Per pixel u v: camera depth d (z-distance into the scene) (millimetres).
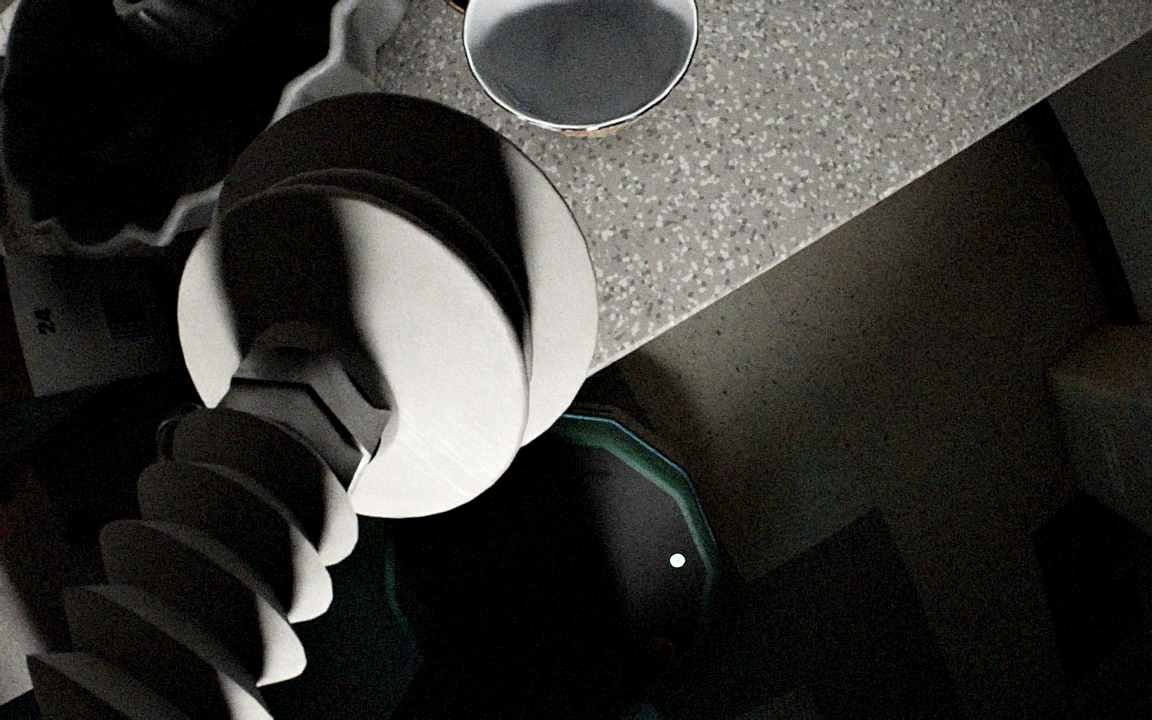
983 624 1193
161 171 308
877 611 1212
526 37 267
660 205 294
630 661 1003
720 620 1241
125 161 300
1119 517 1140
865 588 1210
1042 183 1106
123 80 301
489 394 54
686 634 991
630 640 993
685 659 998
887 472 1188
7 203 331
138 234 217
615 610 997
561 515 991
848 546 1207
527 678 815
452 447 57
